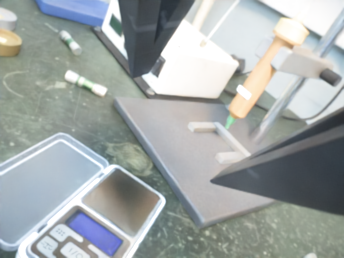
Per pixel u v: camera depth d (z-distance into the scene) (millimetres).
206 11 916
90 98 388
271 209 363
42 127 305
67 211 221
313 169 71
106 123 358
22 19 491
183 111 447
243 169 96
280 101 427
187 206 294
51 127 311
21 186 240
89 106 372
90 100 384
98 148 315
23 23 481
